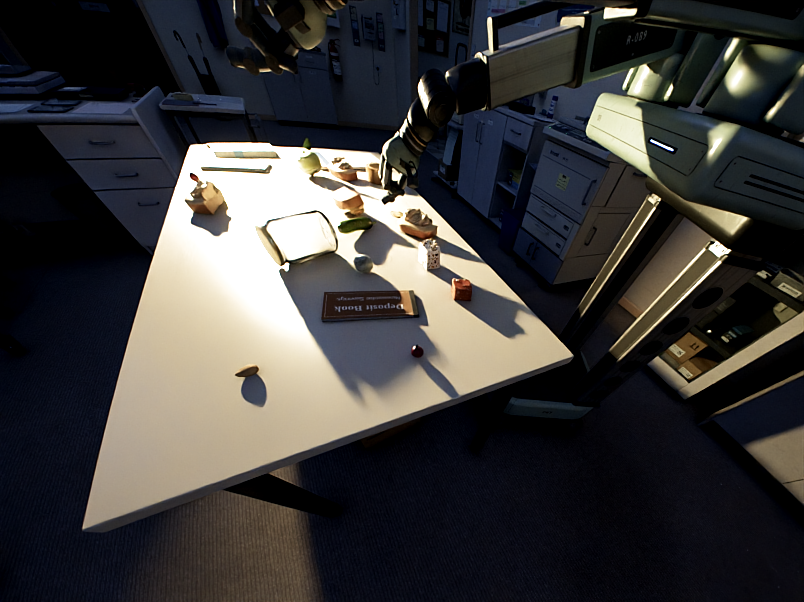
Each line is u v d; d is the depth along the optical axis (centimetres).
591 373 96.6
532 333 54.7
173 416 32.2
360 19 357.7
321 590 78.0
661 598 91.5
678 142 37.5
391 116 463.7
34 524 73.6
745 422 124.5
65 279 134.0
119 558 73.4
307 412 35.7
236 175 79.3
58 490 79.9
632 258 84.3
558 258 182.1
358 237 67.1
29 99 109.3
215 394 35.0
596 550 98.0
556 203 168.1
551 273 192.4
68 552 71.7
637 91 52.2
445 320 52.5
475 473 108.5
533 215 199.0
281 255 49.9
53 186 143.2
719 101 34.4
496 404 75.4
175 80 324.2
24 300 121.3
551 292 208.2
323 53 346.9
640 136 45.7
